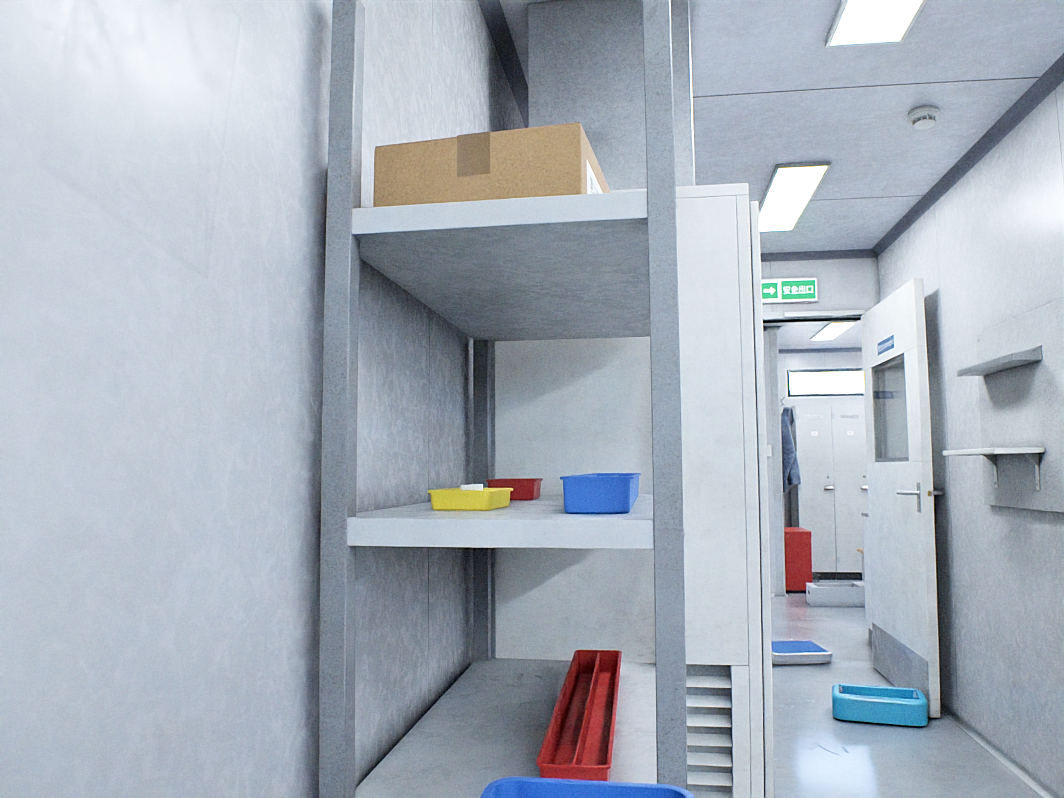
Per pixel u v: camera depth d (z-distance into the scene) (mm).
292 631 932
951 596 3506
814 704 3716
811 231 4222
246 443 836
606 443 1870
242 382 830
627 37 2070
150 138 676
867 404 4449
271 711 874
